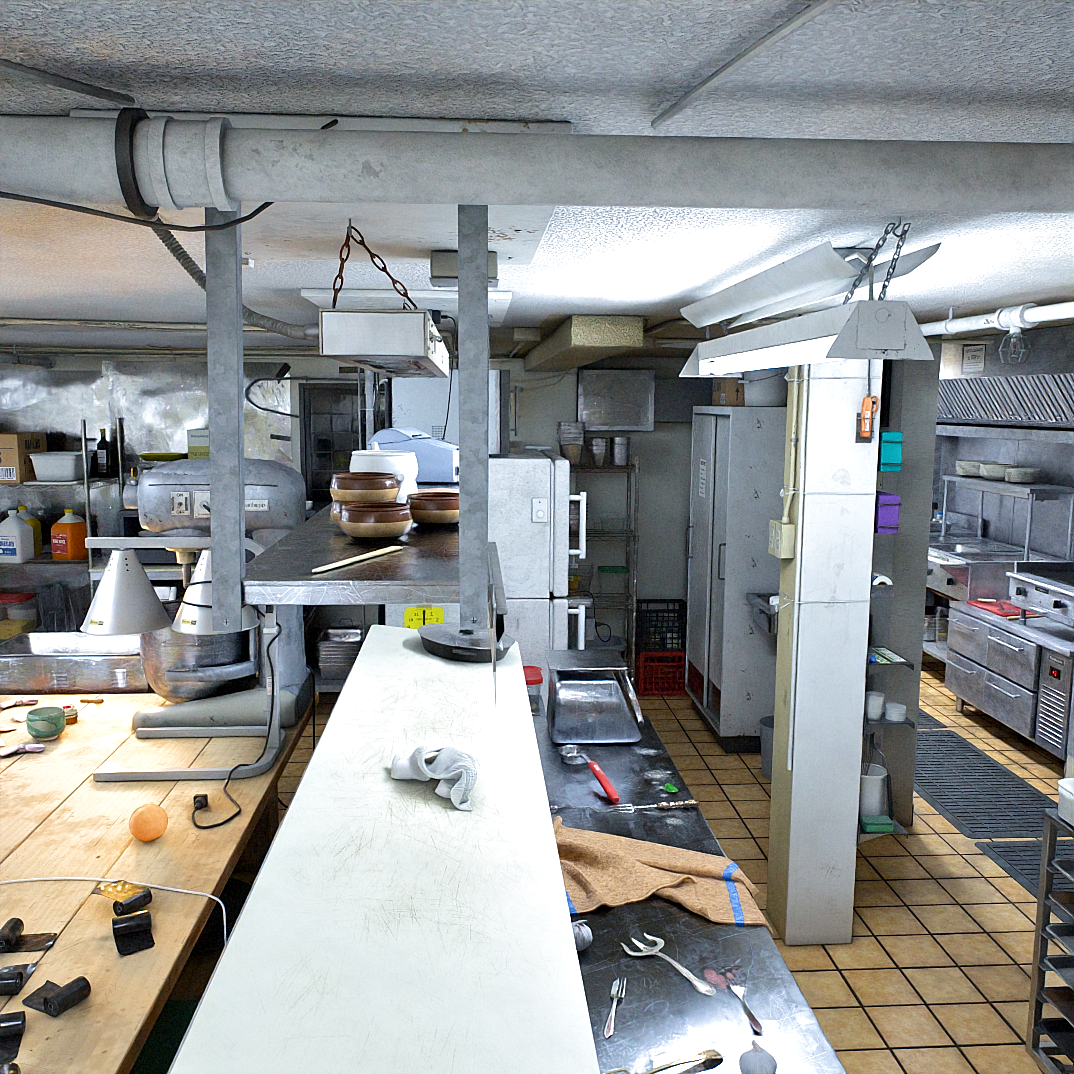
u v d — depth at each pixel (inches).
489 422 131.04
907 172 36.01
